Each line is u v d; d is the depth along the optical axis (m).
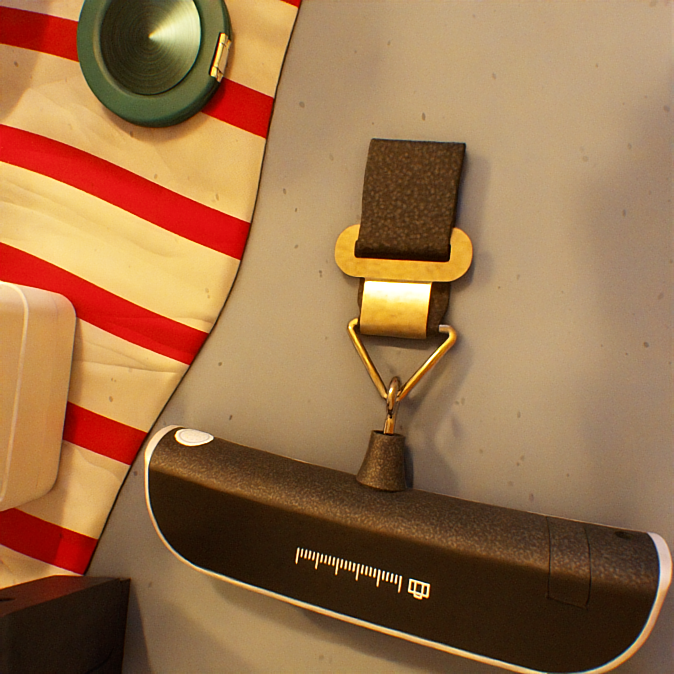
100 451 0.216
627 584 0.147
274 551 0.170
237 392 0.206
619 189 0.177
